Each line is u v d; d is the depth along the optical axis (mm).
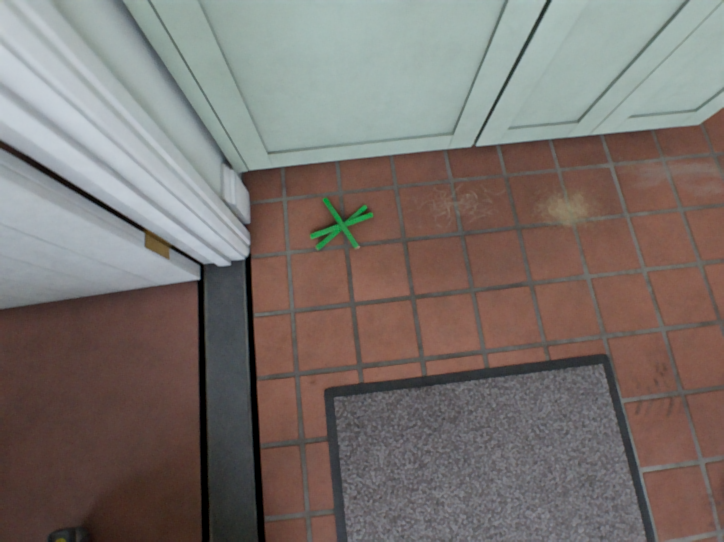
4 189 454
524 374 927
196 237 794
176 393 929
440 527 846
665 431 896
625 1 596
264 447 898
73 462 891
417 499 861
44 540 849
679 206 1043
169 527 855
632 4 603
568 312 970
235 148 866
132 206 612
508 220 1035
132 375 941
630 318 965
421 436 895
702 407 908
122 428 910
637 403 913
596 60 723
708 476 871
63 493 874
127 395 929
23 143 444
